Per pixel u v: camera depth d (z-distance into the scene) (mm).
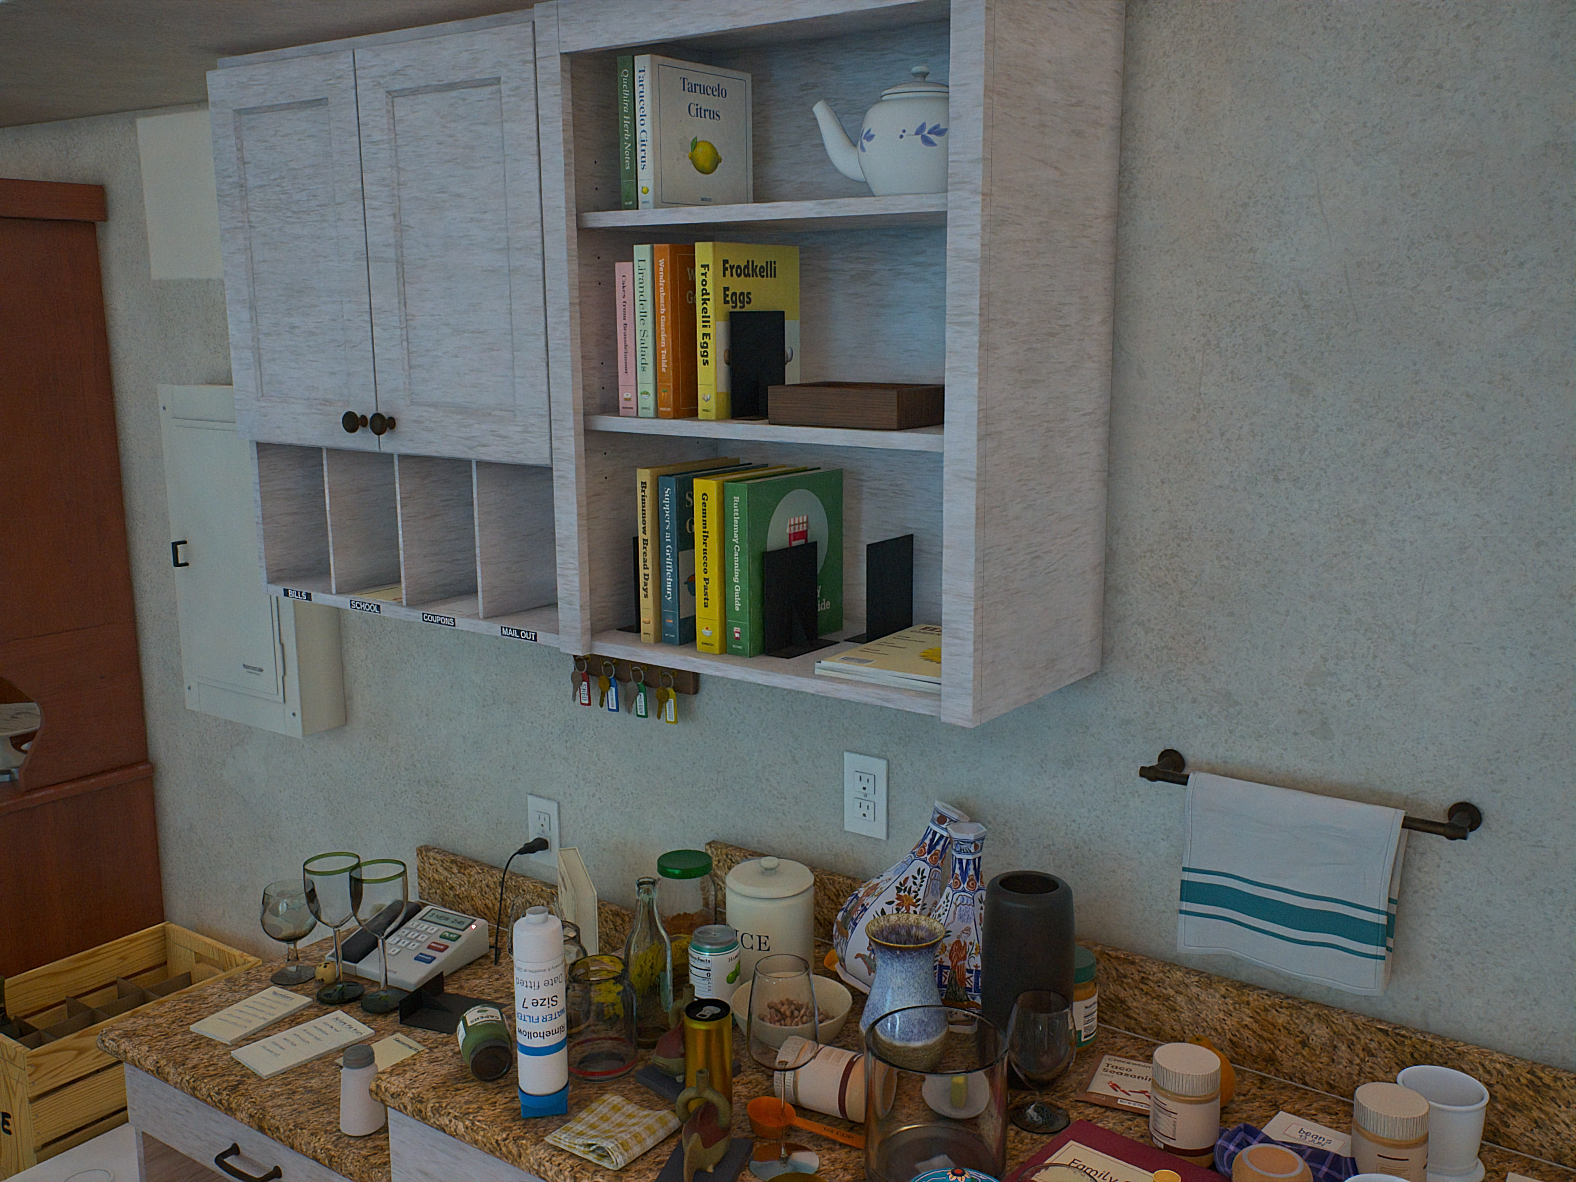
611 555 1982
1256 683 1729
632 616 2029
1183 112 1675
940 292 1883
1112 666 1834
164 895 3274
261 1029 2230
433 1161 1758
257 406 2250
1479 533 1562
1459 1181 1556
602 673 2342
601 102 1878
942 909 1870
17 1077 2650
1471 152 1511
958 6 1467
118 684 3143
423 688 2636
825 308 1990
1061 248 1633
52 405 2970
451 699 2595
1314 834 1638
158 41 2112
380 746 2736
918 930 1789
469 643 2544
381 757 2739
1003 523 1595
